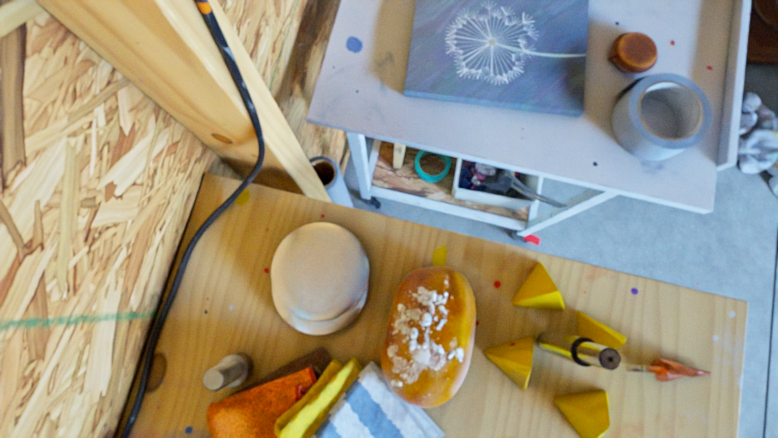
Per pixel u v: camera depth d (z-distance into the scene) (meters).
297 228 0.458
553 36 0.613
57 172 0.279
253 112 0.330
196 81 0.291
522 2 0.623
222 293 0.445
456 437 0.418
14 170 0.249
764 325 1.306
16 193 0.253
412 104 0.613
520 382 0.416
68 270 0.308
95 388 0.372
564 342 0.366
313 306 0.422
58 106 0.268
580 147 0.600
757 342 1.297
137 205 0.369
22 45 0.236
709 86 0.616
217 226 0.459
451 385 0.390
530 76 0.601
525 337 0.434
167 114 0.381
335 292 0.425
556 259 0.450
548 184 1.394
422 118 0.609
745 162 1.375
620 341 0.387
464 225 1.369
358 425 0.395
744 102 1.424
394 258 0.451
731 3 0.642
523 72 0.602
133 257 0.381
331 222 0.459
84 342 0.344
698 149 0.598
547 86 0.598
